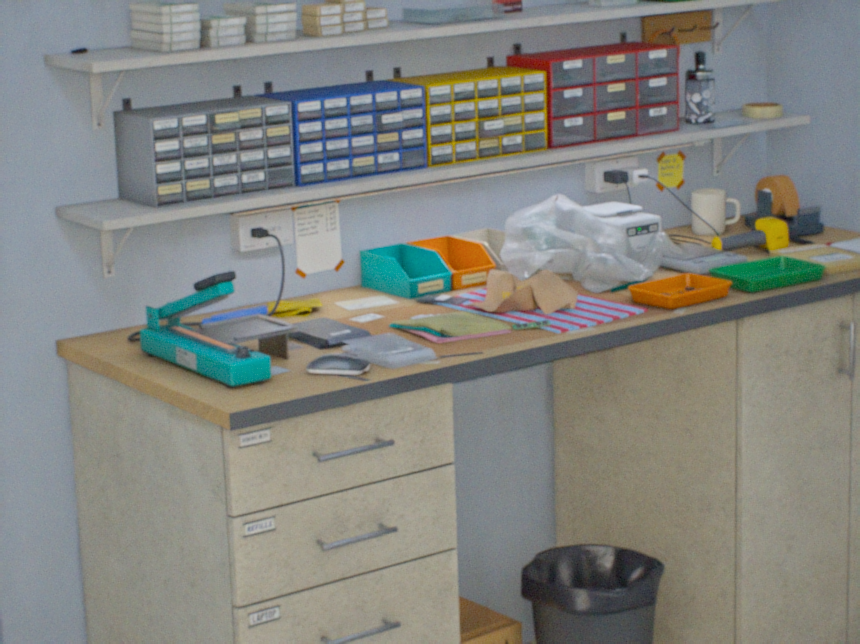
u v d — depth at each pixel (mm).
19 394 3845
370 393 3508
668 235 4622
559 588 4135
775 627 4254
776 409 4139
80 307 3887
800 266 4205
